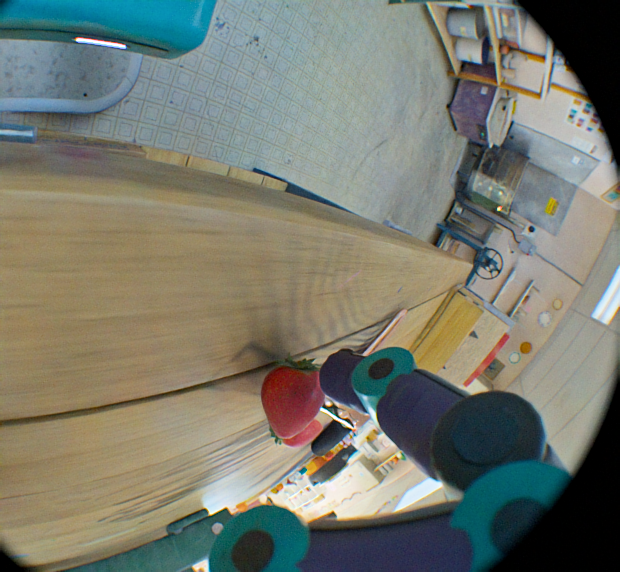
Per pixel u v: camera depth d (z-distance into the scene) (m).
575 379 1.149
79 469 0.062
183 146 0.842
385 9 0.863
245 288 0.059
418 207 2.361
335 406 0.154
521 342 2.515
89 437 0.056
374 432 4.266
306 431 0.120
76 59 0.355
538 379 1.847
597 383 0.837
